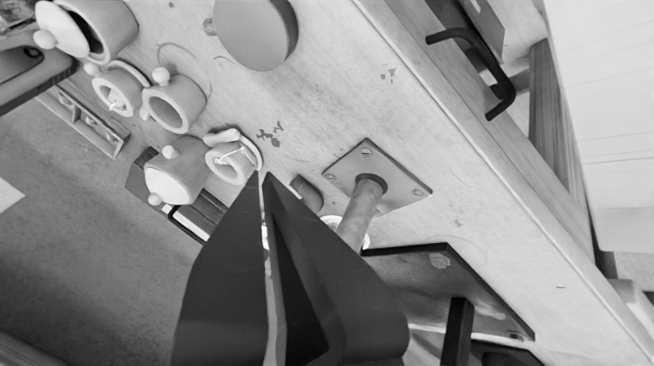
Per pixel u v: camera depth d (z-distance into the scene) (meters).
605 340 0.321
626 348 0.315
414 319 0.480
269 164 0.372
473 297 0.355
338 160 0.303
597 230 0.193
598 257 0.461
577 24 0.127
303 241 0.096
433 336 0.741
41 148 0.567
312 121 0.286
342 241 0.101
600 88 0.139
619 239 0.190
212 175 0.466
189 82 0.316
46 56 0.367
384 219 0.346
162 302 0.604
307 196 0.350
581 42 0.130
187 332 0.061
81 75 0.427
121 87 0.335
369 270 0.092
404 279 0.400
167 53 0.310
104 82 0.332
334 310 0.076
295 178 0.349
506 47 0.790
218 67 0.291
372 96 0.237
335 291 0.081
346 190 0.329
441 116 0.222
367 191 0.283
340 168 0.307
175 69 0.323
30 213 0.532
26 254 0.514
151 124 0.437
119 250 0.589
